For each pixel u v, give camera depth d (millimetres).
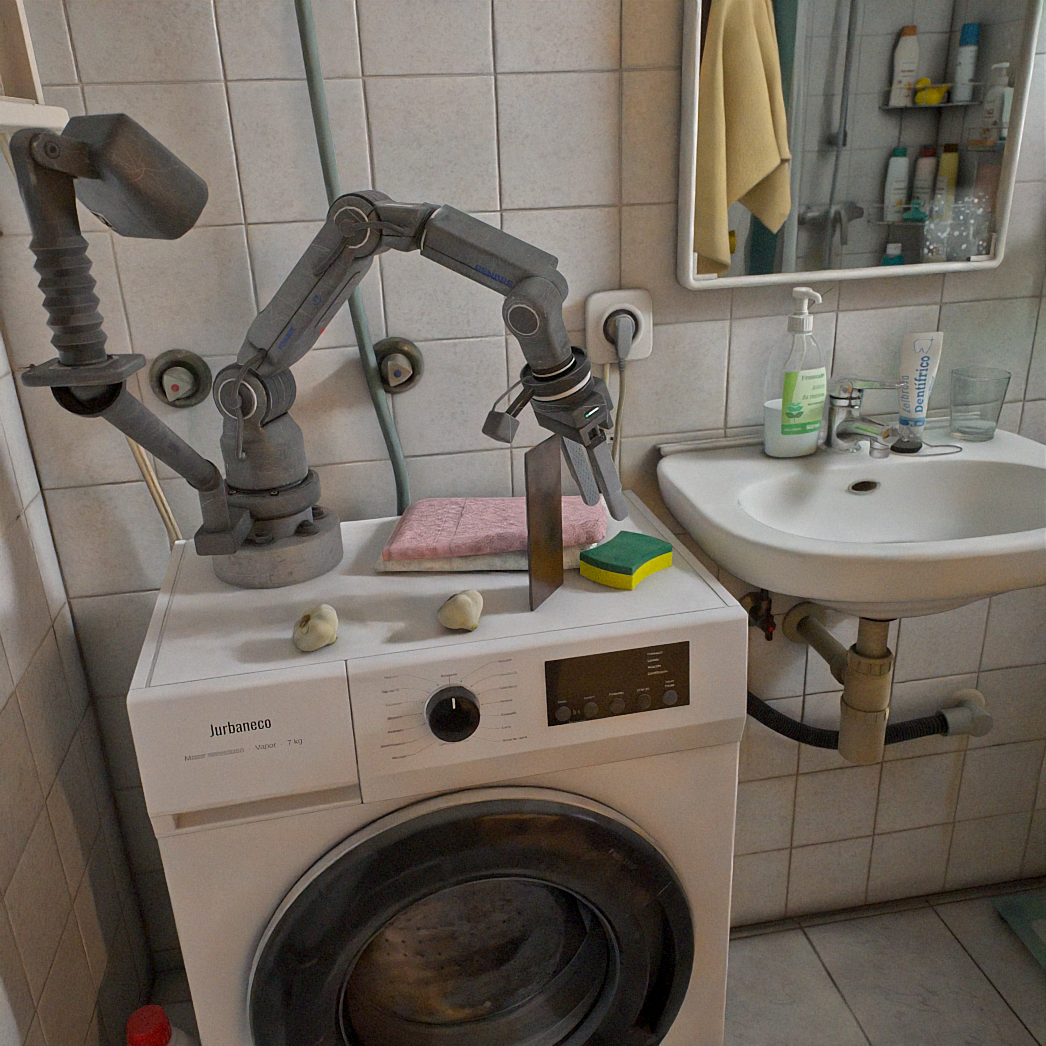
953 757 1633
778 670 1502
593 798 1010
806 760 1579
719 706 990
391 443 1220
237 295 1156
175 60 1056
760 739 1546
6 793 1004
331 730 907
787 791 1596
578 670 942
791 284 1275
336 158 1120
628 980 1059
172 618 1000
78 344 611
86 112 1060
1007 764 1661
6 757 1013
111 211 627
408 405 1242
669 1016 1089
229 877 948
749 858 1636
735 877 1646
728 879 1093
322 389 1215
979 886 1758
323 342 1194
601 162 1174
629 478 1336
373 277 1176
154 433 746
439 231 900
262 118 1091
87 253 1110
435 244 911
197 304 1151
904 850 1693
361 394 1226
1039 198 1293
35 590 1145
